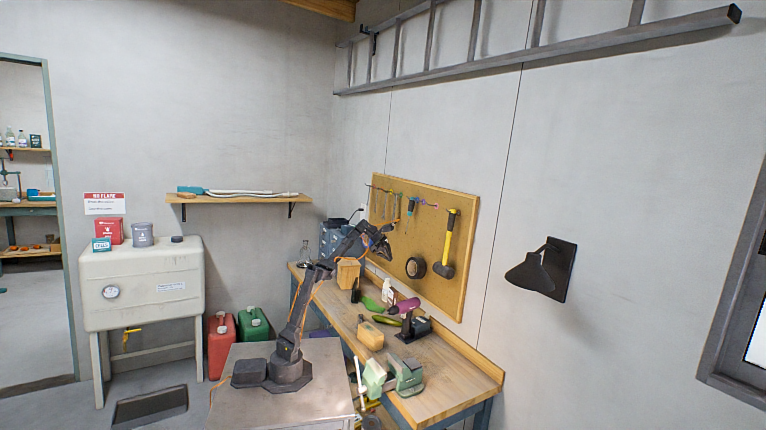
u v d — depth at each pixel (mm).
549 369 1181
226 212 2499
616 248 989
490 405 1383
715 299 808
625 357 977
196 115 2266
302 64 2555
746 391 776
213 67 2258
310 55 2572
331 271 1352
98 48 1942
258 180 2570
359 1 2308
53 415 1977
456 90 1534
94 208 2086
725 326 804
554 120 1141
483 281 1428
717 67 794
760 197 741
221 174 2426
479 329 1454
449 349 1555
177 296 2121
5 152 3678
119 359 2340
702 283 828
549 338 1178
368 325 1558
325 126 2756
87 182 2045
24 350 2491
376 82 1977
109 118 2034
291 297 2451
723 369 830
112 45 1971
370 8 2182
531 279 1013
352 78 2431
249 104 2423
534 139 1206
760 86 737
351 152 2478
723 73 786
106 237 1949
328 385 1279
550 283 1019
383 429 1859
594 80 1028
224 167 2426
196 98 2245
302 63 2554
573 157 1089
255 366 1267
